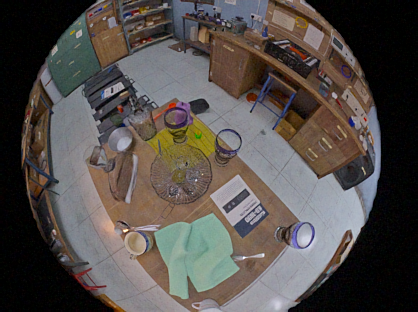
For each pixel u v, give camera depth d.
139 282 0.939
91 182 1.371
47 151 1.301
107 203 0.530
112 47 2.161
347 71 0.844
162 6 2.073
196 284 0.398
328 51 0.932
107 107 1.248
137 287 0.905
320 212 1.267
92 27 1.628
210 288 0.390
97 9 1.244
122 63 2.471
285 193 1.389
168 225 0.510
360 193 1.300
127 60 2.519
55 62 1.262
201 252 0.444
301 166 1.535
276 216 0.528
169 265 0.416
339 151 1.026
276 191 1.401
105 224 1.183
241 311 0.779
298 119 1.610
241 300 0.869
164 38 2.835
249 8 1.330
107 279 0.882
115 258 1.030
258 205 0.548
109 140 0.619
